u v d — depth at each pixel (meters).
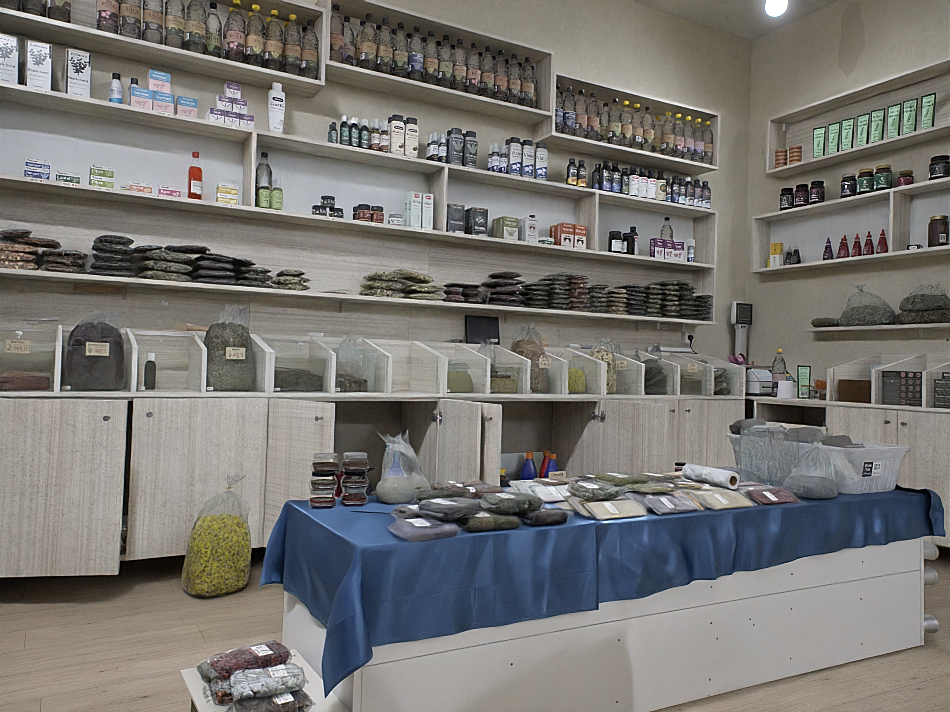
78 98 3.051
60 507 2.687
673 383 4.329
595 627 1.889
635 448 3.773
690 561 2.041
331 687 1.528
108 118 3.265
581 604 1.853
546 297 4.147
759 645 2.176
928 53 4.196
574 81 4.300
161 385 3.280
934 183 3.971
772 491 2.312
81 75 3.070
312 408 2.972
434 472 3.570
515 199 4.288
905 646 2.508
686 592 2.042
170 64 3.365
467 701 1.710
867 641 2.414
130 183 3.149
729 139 5.145
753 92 5.222
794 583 2.253
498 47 4.121
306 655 1.866
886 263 4.342
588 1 4.563
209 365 3.163
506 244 4.095
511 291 4.029
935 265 4.107
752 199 5.188
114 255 3.103
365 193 3.843
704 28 5.034
